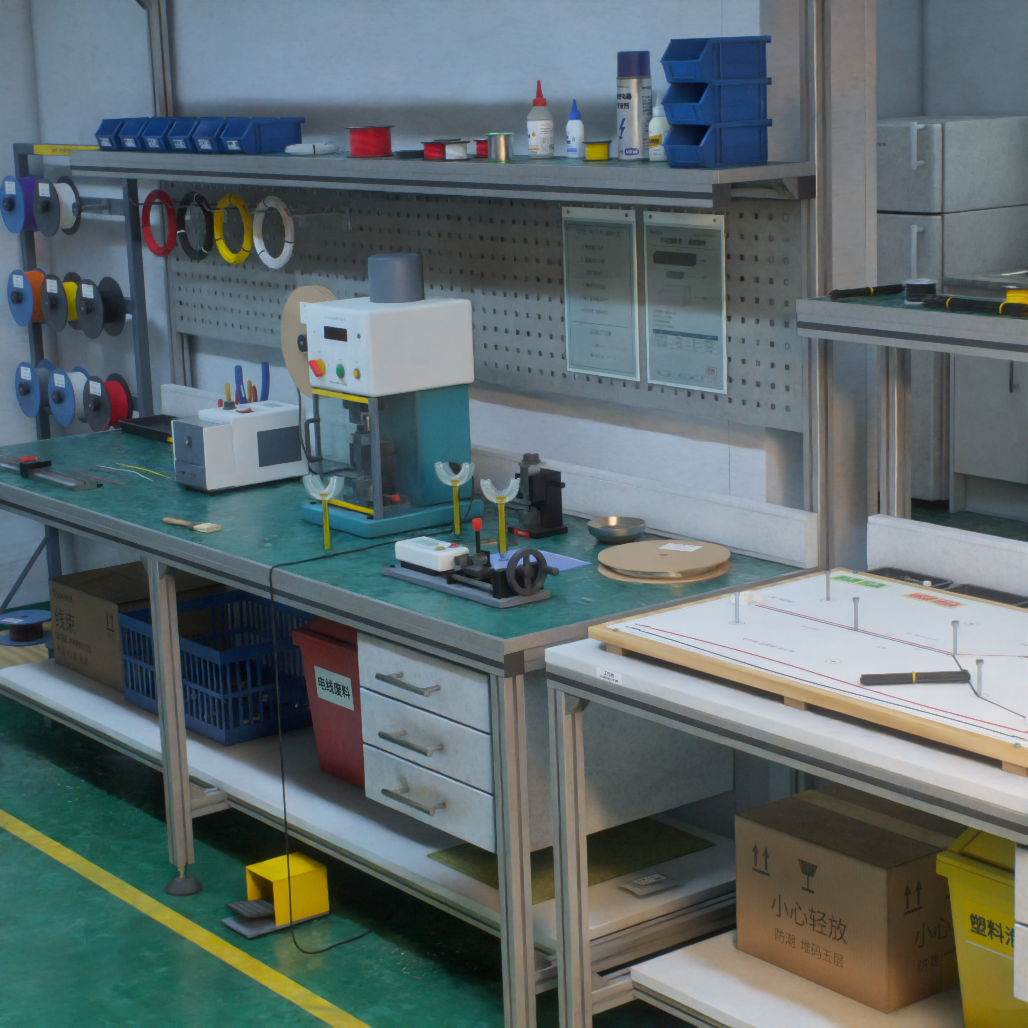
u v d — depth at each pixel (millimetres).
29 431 6451
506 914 3660
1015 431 7707
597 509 4384
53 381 6082
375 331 4265
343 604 3913
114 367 6191
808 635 3367
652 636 3395
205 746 4888
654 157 4005
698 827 4270
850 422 4234
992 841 3280
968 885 3258
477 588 3832
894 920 3404
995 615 3442
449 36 4693
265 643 4896
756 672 3182
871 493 4298
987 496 7942
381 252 4923
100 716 5143
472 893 3979
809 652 3274
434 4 4718
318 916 4457
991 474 7826
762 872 3607
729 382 4156
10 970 4264
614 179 3867
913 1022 3393
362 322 4263
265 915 4392
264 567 4120
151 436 5548
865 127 4146
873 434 4278
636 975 3625
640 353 4261
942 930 3479
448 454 4445
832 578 3715
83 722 5164
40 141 6342
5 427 6403
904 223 7906
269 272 5324
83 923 4484
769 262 3936
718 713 3169
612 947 3781
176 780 4574
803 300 3696
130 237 5747
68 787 5331
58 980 4209
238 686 4871
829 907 3491
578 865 3546
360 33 4959
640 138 4044
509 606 3751
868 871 3407
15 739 5727
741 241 3986
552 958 3736
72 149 5934
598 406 4483
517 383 4593
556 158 4255
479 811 3690
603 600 3773
